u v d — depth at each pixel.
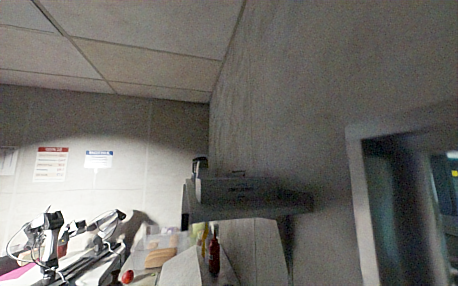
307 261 0.436
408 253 0.289
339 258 0.348
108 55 1.399
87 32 1.167
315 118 0.425
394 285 0.271
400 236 0.291
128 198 1.978
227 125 1.320
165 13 1.032
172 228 1.953
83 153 1.932
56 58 1.429
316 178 0.415
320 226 0.398
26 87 1.891
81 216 1.837
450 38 0.210
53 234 1.197
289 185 0.520
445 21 0.215
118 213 1.714
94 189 1.906
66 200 1.825
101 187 1.926
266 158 0.673
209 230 1.118
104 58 1.435
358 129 0.306
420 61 0.237
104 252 1.587
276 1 0.636
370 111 0.299
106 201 1.917
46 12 1.016
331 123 0.378
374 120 0.281
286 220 0.521
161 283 1.005
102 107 2.058
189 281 0.911
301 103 0.479
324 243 0.386
